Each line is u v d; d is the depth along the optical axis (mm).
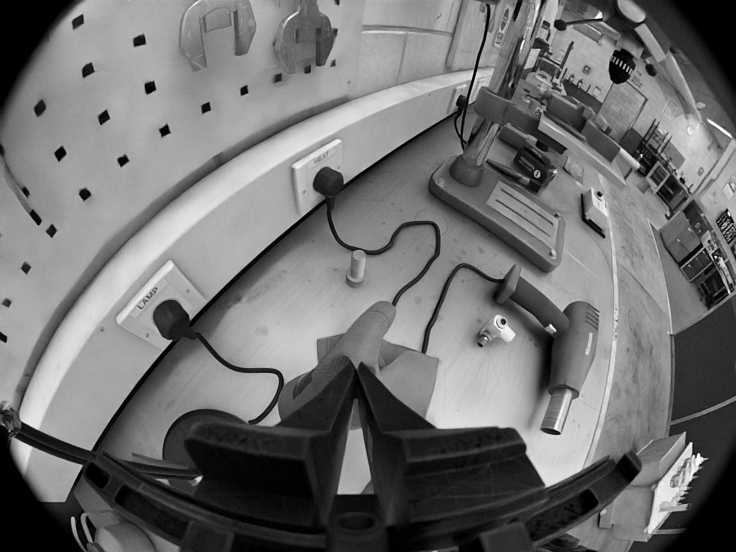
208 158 209
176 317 191
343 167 367
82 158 89
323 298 365
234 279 386
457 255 434
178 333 198
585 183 710
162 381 261
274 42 192
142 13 56
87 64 51
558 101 275
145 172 154
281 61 183
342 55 258
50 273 91
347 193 485
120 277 158
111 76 73
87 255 128
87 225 119
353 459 255
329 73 266
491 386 318
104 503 107
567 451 259
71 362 105
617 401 1103
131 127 118
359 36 251
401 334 349
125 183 140
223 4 92
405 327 355
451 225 472
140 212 183
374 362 132
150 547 96
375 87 391
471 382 320
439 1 318
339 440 74
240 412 265
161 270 182
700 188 1476
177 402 252
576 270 459
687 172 2879
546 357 347
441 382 318
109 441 180
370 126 356
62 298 118
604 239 545
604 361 347
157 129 141
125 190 143
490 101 343
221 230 235
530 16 195
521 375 329
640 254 2044
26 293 65
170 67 113
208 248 231
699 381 742
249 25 124
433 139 649
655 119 2948
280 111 250
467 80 569
